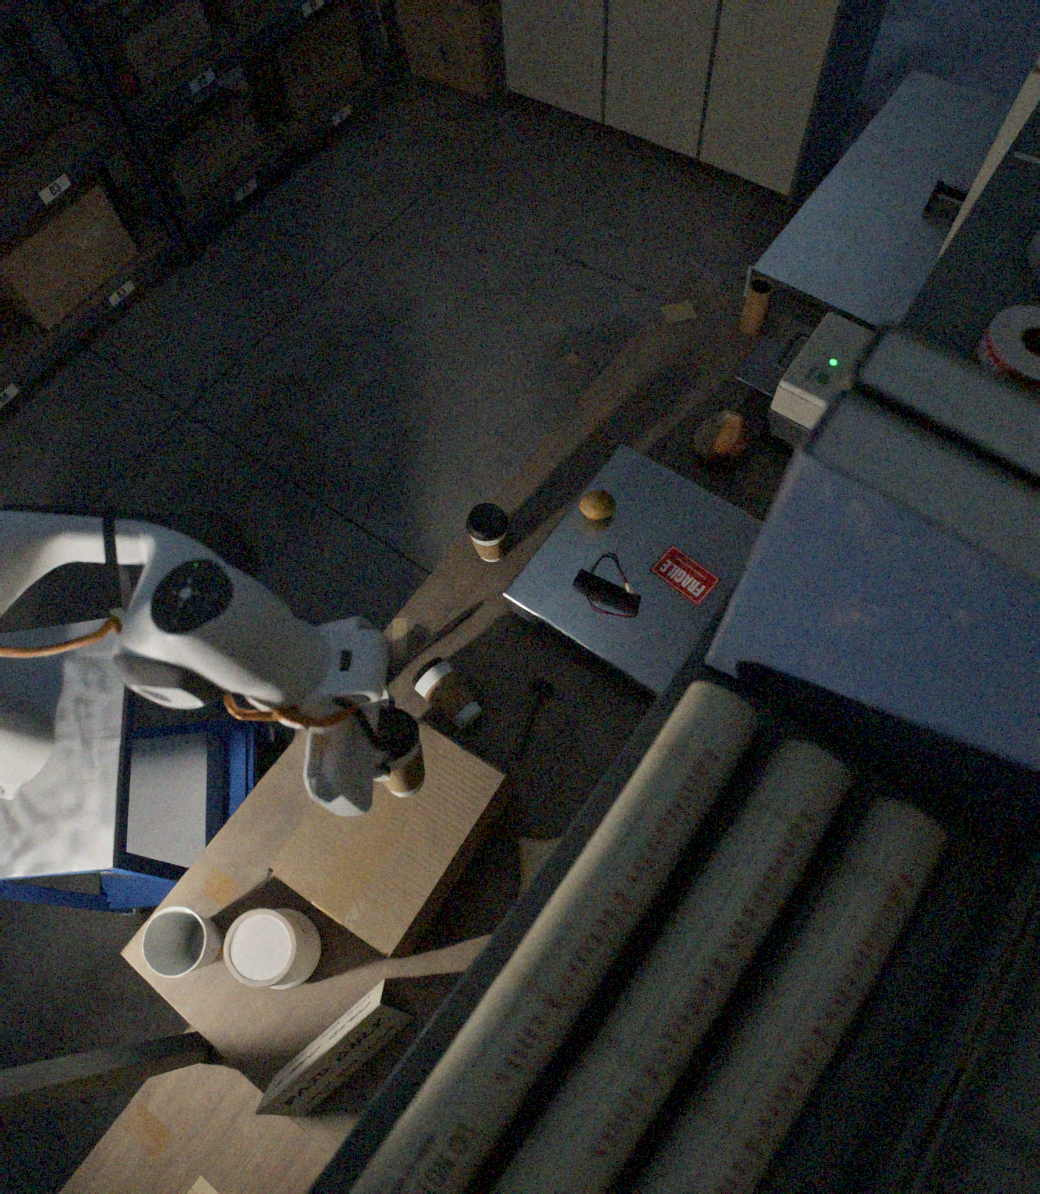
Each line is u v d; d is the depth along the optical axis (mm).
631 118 2903
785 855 509
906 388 378
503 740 1184
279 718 669
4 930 1907
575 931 496
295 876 979
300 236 2949
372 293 2783
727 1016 518
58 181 2311
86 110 2447
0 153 2377
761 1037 467
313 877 978
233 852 1132
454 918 1078
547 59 2904
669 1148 454
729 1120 444
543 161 3060
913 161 1795
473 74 3201
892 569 384
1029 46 3293
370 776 765
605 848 522
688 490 1260
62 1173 1665
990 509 346
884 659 453
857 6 2231
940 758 501
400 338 2678
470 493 2390
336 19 2919
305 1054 970
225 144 2860
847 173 1782
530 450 2444
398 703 1218
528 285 2753
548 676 1223
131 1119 1234
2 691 1221
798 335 1303
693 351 1483
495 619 1269
